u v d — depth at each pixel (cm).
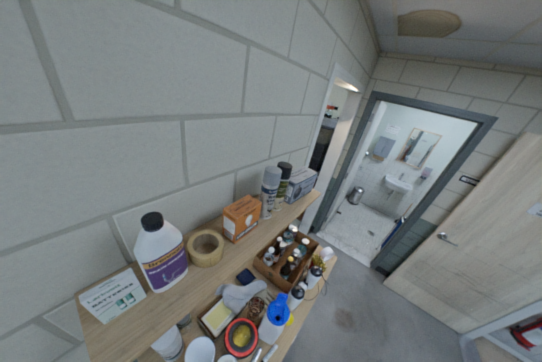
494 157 121.7
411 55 134.0
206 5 30.6
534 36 69.3
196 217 57.3
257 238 59.8
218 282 44.0
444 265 152.8
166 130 36.7
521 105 104.7
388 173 323.3
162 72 30.8
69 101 22.8
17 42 17.0
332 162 196.8
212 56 36.8
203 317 74.9
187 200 50.9
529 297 117.9
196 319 74.9
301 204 82.4
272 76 54.8
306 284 95.6
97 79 24.1
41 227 26.0
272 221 68.8
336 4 62.7
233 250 53.8
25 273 26.5
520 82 101.8
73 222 29.6
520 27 66.8
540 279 111.4
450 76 123.5
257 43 44.3
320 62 73.9
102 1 20.7
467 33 83.3
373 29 107.4
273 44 48.5
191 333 69.9
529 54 84.0
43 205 25.2
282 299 63.7
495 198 117.2
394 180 311.1
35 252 26.6
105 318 30.8
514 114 108.1
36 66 18.9
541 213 103.1
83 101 24.0
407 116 275.0
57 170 24.9
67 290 33.4
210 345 59.8
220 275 45.8
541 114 100.1
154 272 33.9
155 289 37.0
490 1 58.5
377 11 86.8
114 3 21.6
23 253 25.4
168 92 33.4
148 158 36.3
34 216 24.8
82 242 32.3
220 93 43.2
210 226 60.8
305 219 249.7
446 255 149.5
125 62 25.8
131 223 39.4
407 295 185.4
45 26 18.0
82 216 30.5
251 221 58.6
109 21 22.1
